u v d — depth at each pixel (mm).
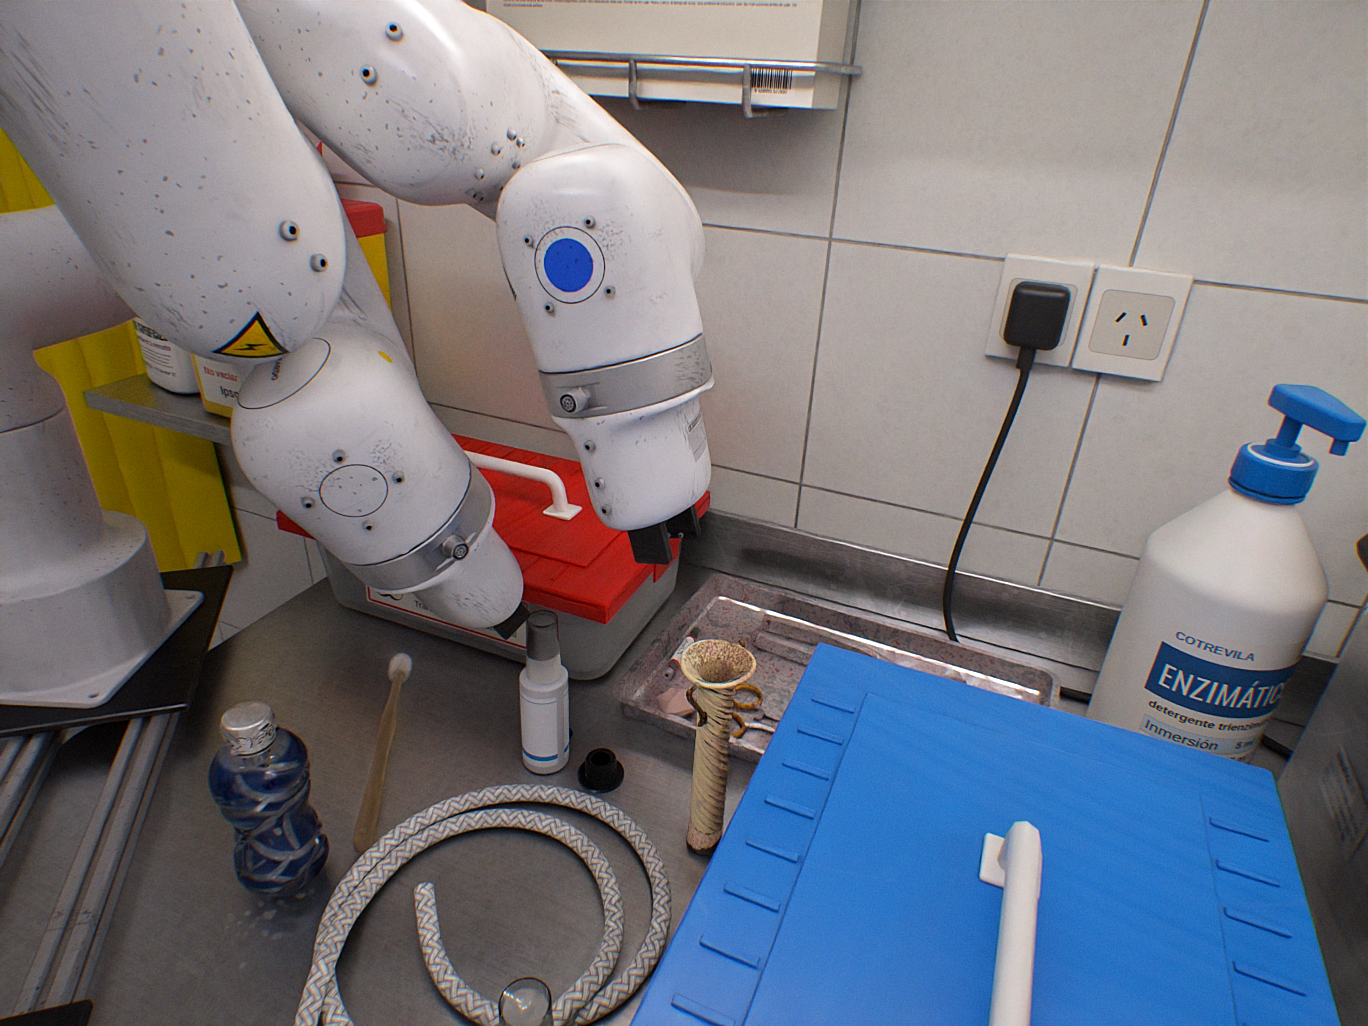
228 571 677
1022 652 672
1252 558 412
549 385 362
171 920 432
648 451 362
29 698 529
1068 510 620
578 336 339
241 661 618
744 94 505
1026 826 302
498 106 336
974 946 295
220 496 1009
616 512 370
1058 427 598
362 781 521
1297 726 607
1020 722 405
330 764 532
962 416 622
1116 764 382
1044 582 650
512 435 805
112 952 415
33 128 238
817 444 680
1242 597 410
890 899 311
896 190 576
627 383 345
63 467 518
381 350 362
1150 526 601
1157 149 507
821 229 607
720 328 672
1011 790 362
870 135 568
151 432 980
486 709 584
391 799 509
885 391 638
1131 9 485
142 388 830
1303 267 503
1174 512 590
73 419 969
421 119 317
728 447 714
